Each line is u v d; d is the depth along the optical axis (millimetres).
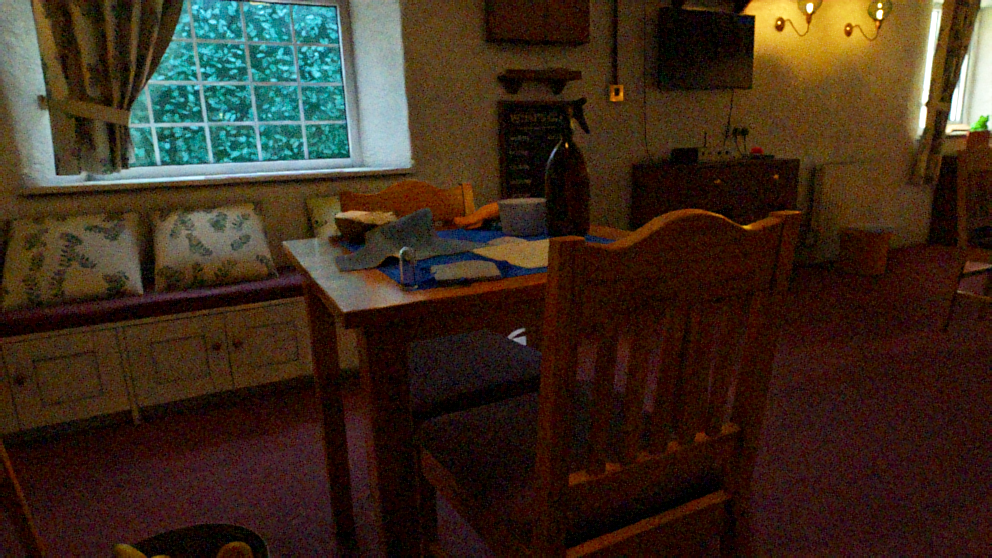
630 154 3406
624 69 3284
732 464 860
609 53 3223
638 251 638
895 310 3118
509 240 1195
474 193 3017
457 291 819
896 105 4406
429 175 2896
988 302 2564
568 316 619
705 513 852
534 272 917
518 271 929
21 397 1946
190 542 1360
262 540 1312
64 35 2272
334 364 1369
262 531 1490
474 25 2858
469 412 1094
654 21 3315
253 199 2562
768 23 3696
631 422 730
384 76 2846
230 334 2199
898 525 1420
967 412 1969
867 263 3881
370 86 2919
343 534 1461
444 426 1043
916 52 4396
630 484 760
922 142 4503
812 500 1530
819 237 4128
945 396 2093
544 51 3047
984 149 2656
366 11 2834
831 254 4383
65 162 2313
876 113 4320
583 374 2418
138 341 2069
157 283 2185
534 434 975
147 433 2045
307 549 1416
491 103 2969
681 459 791
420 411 1139
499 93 2977
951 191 4711
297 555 1396
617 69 3263
